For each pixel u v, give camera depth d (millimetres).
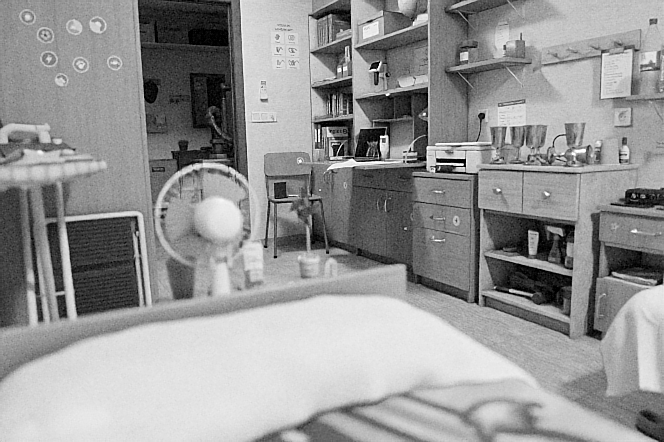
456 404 721
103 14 1954
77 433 555
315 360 688
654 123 2261
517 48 2764
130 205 2088
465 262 2763
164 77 6359
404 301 1126
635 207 2047
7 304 1912
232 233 1043
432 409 715
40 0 1846
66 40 1904
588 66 2515
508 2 2886
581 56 2526
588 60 2512
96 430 565
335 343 716
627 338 1474
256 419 640
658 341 1388
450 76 3157
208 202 1050
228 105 6795
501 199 2512
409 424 678
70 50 1915
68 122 1941
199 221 1038
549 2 2671
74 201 1985
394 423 681
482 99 3160
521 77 2879
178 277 1206
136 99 2051
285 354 684
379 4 3861
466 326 2454
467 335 2340
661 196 2085
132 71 2030
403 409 716
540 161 2556
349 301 881
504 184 2486
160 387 618
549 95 2733
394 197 3490
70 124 1946
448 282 2901
